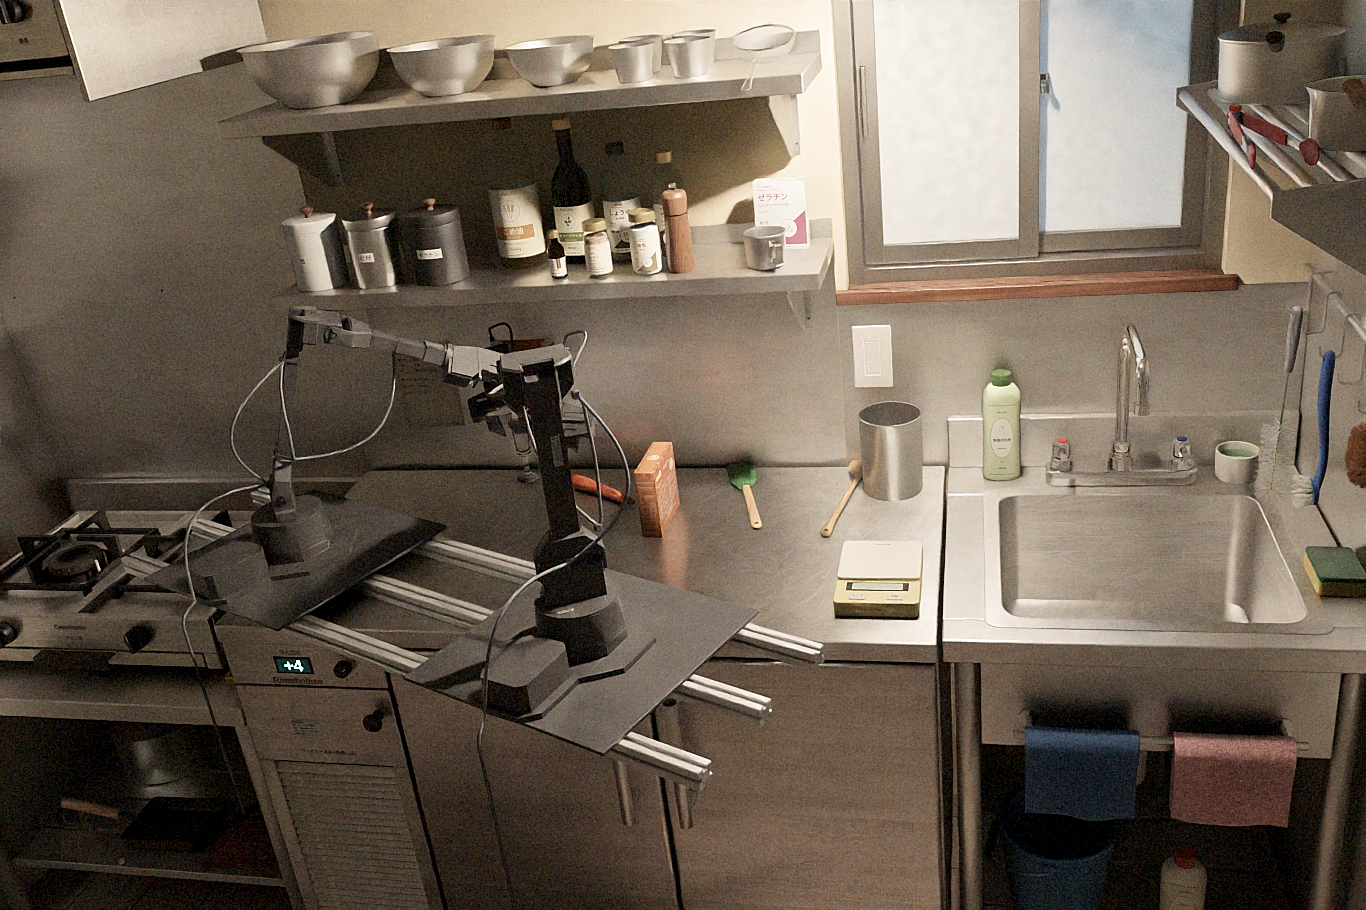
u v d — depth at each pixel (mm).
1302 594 1789
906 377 2265
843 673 1834
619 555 2127
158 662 2249
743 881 2053
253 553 2085
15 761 2655
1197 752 1726
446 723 2041
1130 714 1796
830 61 2057
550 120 2200
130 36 1880
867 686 1835
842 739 1886
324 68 2017
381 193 2329
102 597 2327
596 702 1676
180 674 2267
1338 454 1909
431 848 2194
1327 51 1696
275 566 2131
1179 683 1758
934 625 1823
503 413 2267
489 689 1668
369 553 2157
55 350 2641
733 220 2208
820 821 1964
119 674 2290
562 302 2345
